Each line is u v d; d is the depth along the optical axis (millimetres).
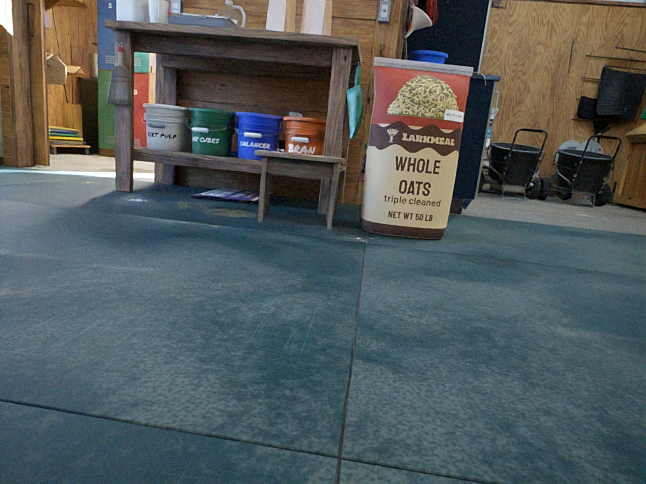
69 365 617
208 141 2332
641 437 581
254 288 1018
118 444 472
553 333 922
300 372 661
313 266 1256
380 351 758
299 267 1232
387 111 1739
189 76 2794
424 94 1697
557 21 5725
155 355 668
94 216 1647
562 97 5895
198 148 2354
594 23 5677
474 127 2730
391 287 1131
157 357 663
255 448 487
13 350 642
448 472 480
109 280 976
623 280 1463
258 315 862
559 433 572
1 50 2912
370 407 588
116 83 2239
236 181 2892
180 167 2920
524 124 6019
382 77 1767
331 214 1866
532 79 5896
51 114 4970
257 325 815
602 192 4742
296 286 1063
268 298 962
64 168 3266
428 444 524
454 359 755
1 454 442
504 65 5904
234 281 1054
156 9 2152
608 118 5877
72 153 4989
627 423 611
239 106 2792
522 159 4499
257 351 713
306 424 538
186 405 553
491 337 868
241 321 825
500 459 510
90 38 5465
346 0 2594
